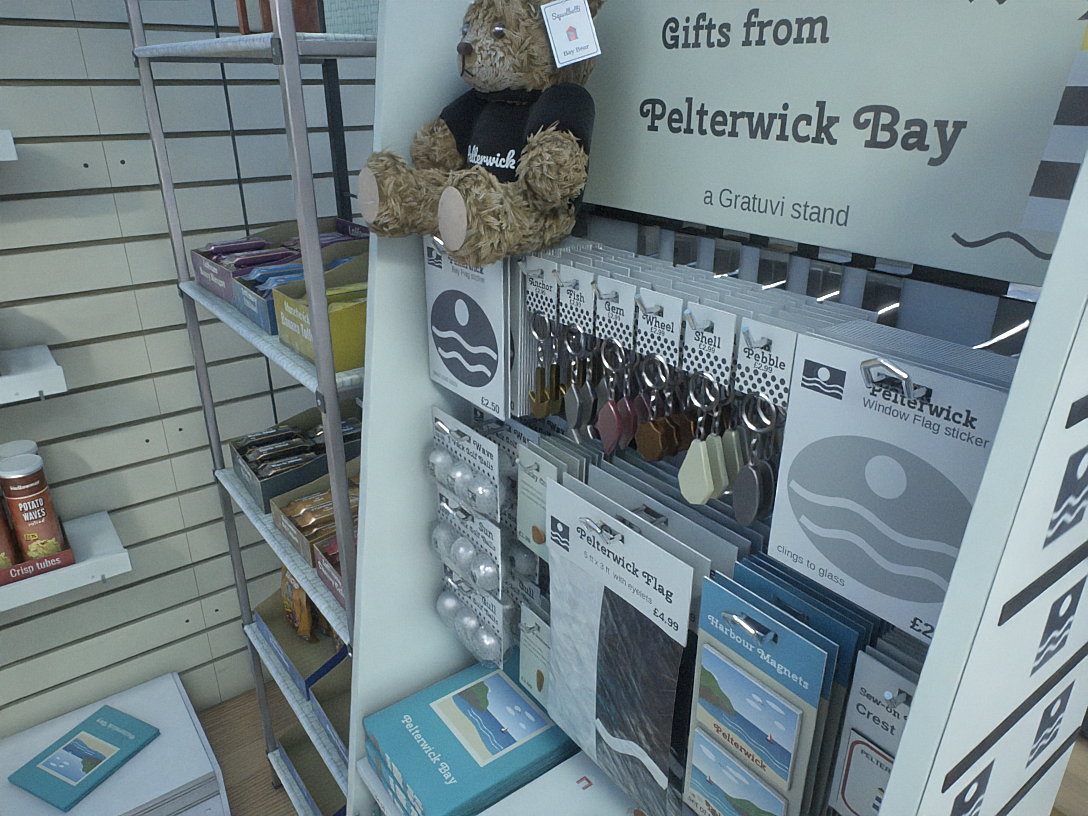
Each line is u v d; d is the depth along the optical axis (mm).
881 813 412
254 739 1999
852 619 560
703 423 589
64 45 1467
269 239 1422
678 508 706
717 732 620
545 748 935
